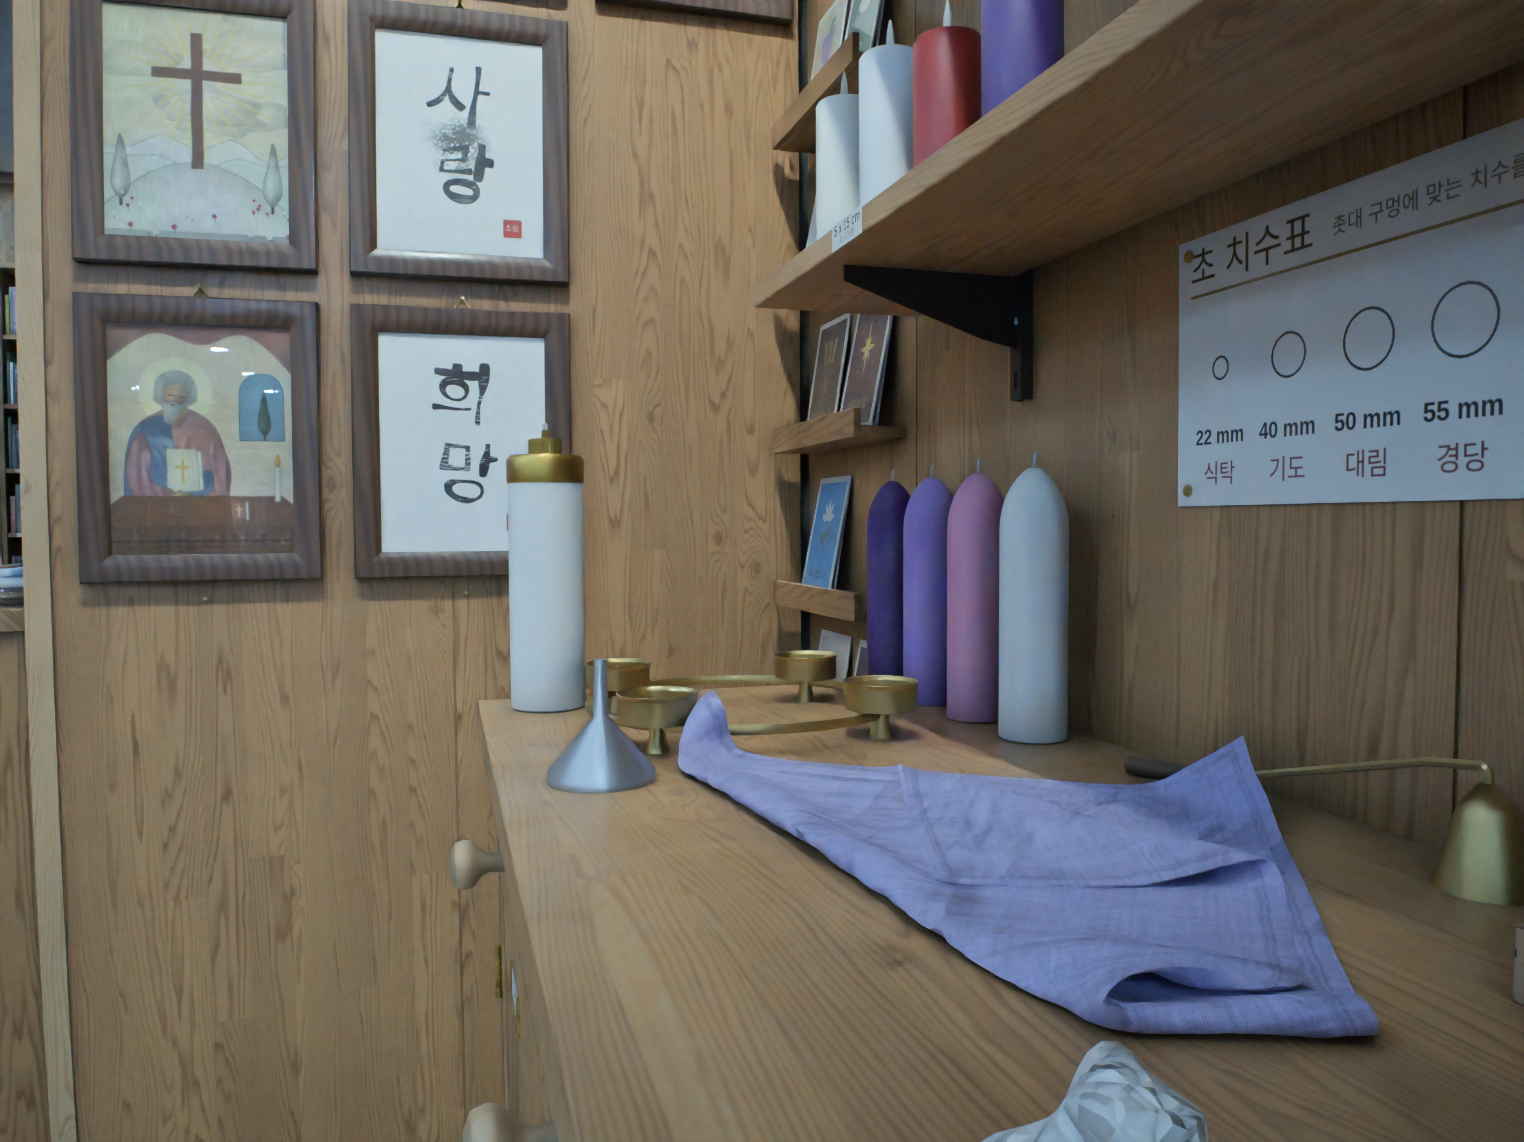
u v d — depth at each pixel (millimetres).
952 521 855
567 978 374
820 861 503
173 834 1190
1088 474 792
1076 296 802
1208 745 671
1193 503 679
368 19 1200
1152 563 722
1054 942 372
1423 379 515
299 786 1226
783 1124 281
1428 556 516
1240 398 637
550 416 1277
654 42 1310
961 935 394
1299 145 557
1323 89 483
